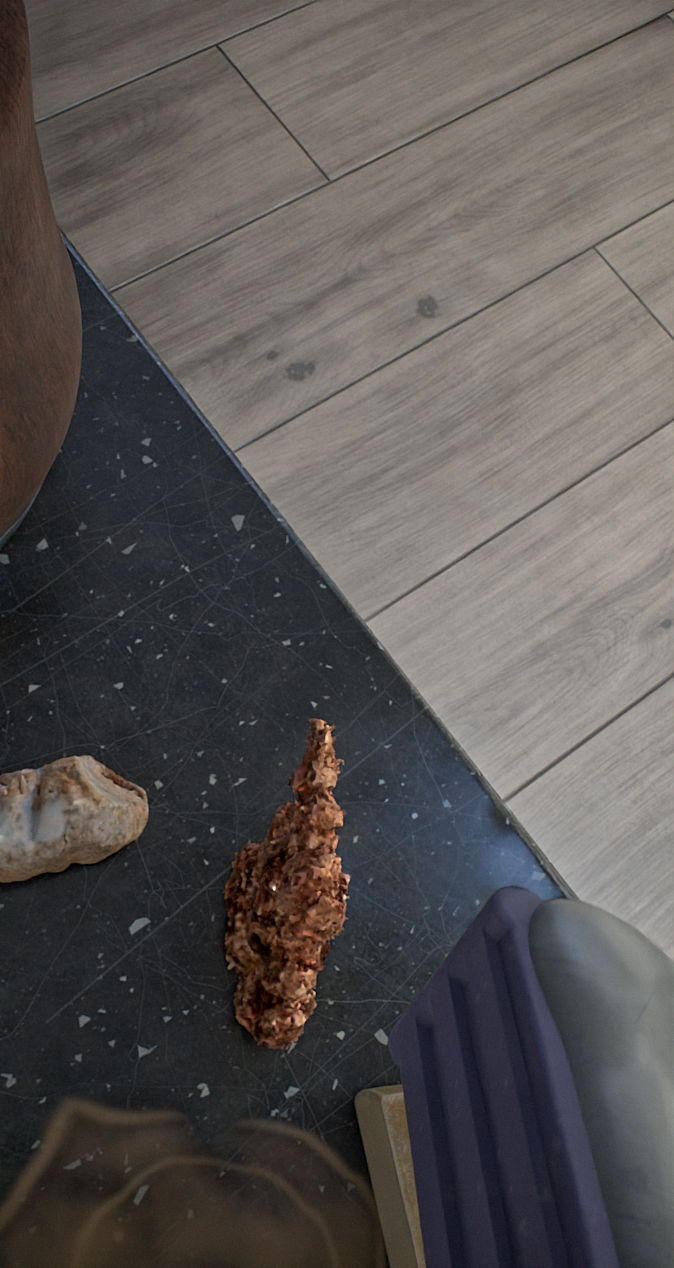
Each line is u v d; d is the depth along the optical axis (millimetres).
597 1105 66
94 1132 348
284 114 1630
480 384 1541
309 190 1596
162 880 374
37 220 289
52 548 403
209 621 404
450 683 1401
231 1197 348
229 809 384
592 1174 63
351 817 390
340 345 1526
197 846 379
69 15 1625
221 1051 360
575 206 1659
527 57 1733
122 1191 344
